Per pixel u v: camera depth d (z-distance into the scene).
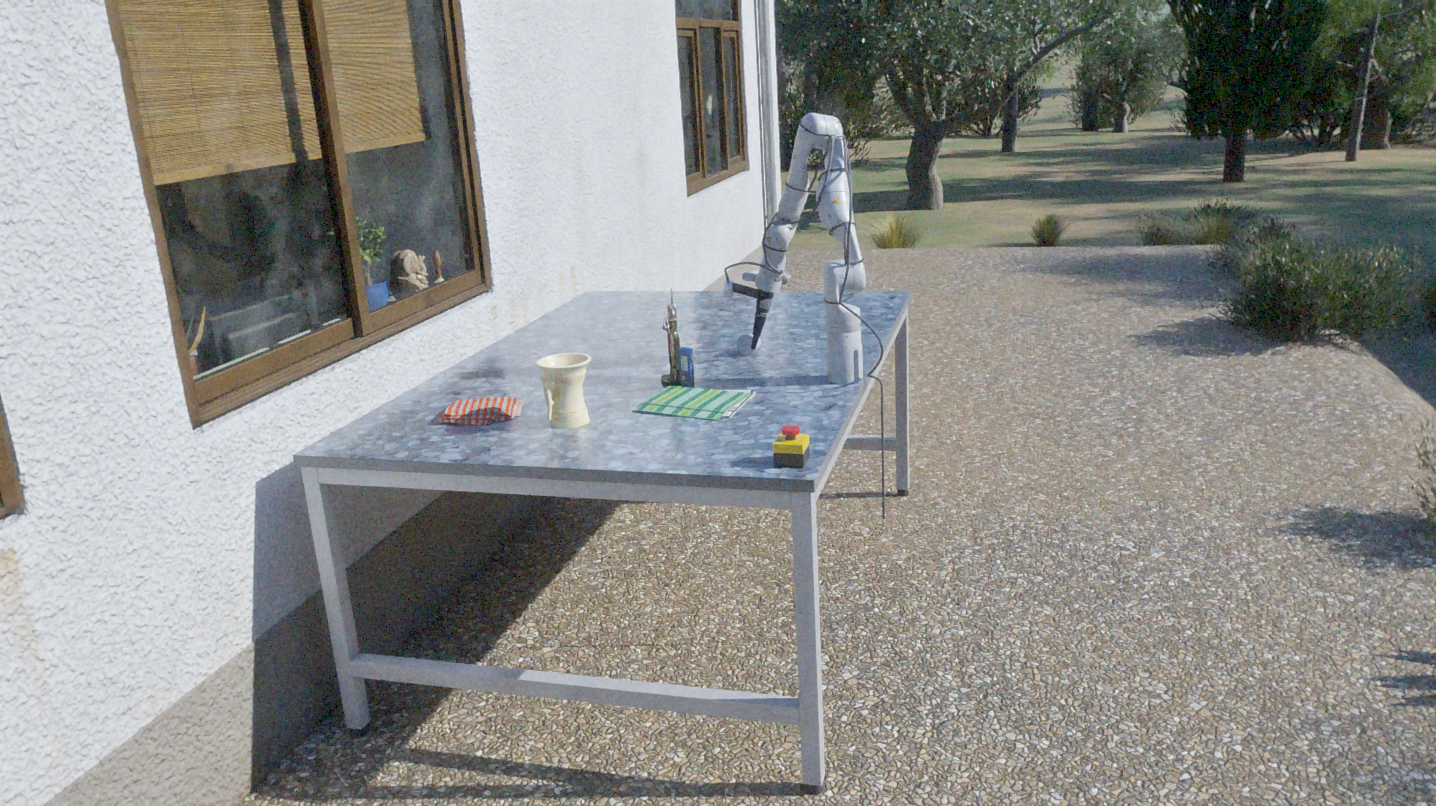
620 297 4.265
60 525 2.152
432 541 3.523
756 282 3.241
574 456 2.555
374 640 3.213
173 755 2.447
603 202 4.936
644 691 2.623
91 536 2.225
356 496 3.123
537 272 4.271
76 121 2.172
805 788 2.588
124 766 2.312
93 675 2.239
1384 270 6.526
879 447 4.232
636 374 3.198
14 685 2.063
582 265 4.709
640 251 5.430
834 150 3.021
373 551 3.198
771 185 7.956
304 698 2.899
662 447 2.581
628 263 5.267
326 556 2.754
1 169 2.013
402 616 3.358
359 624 3.137
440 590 3.578
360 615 3.141
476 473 2.552
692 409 2.820
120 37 2.283
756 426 2.690
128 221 2.302
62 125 2.140
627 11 5.180
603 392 3.041
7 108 2.022
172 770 2.445
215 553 2.574
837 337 2.958
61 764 2.168
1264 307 6.252
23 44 2.051
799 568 2.414
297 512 2.865
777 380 3.060
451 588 3.649
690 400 2.878
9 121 2.026
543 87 4.288
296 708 2.867
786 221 3.178
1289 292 5.927
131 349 2.317
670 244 5.896
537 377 3.226
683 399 2.890
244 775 2.677
